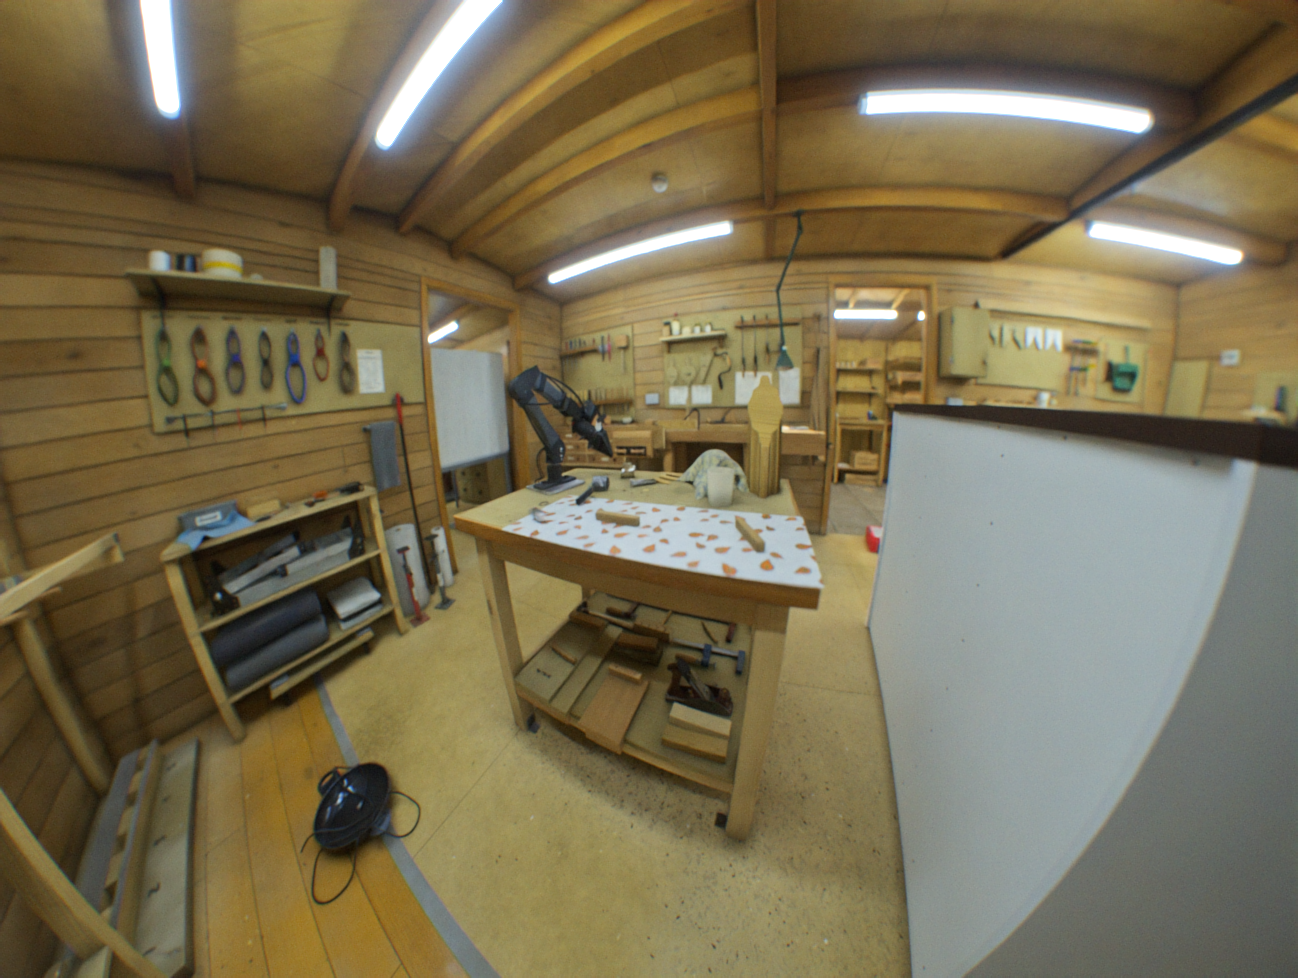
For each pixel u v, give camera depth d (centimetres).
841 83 82.1
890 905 42.9
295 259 99.9
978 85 57.6
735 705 86.4
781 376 251.3
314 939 30.7
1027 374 152.4
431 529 201.6
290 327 102.8
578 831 71.8
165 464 55.3
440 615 169.7
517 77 90.3
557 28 74.0
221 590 65.1
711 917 51.1
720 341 263.8
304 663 98.1
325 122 70.1
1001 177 92.4
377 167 106.6
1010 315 151.8
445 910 47.4
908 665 80.0
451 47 56.5
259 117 51.0
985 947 17.7
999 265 149.7
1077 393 131.8
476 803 75.2
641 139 123.3
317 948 29.6
